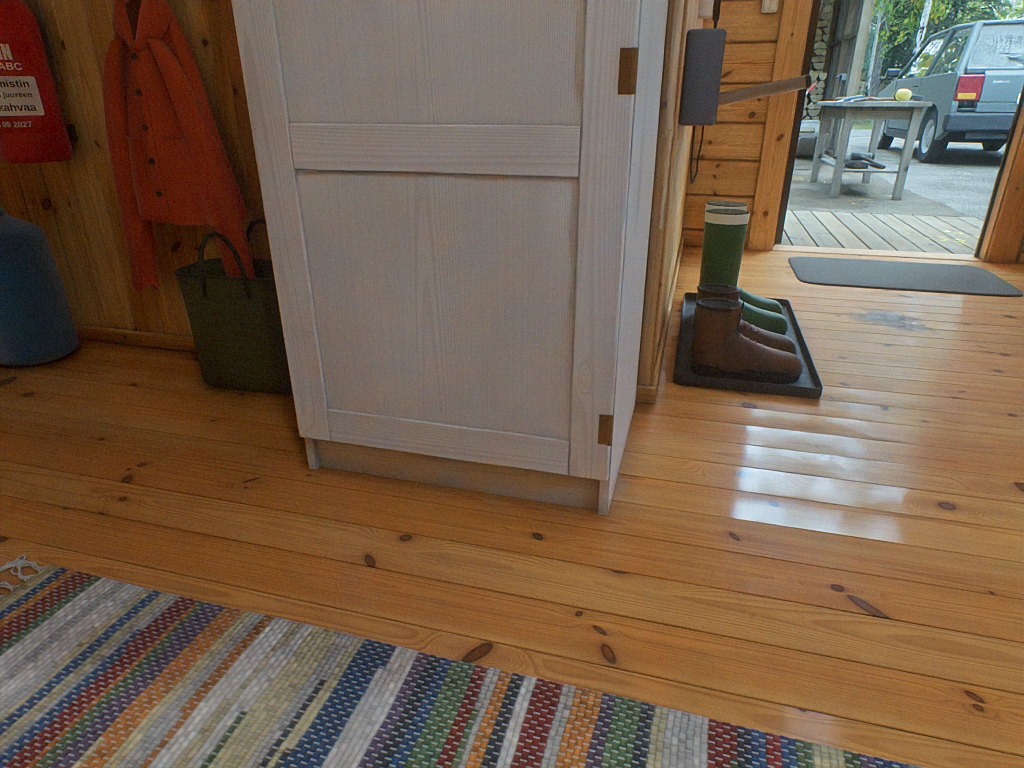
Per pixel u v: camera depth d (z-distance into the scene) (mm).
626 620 909
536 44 856
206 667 826
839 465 1292
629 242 987
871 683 810
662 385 1655
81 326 1960
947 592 959
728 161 3035
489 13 857
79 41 1599
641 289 1345
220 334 1565
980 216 4010
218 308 1536
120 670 822
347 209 1024
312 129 982
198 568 1011
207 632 880
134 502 1178
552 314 1000
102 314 1933
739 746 724
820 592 960
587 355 1006
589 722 752
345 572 1002
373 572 1002
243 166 1612
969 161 7548
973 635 882
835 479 1245
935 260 2933
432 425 1138
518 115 898
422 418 1143
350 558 1032
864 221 3877
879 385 1653
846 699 788
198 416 1497
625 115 856
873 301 2339
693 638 878
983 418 1481
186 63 1469
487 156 927
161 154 1534
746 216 1853
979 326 2082
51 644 861
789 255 3032
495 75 885
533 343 1028
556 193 925
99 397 1594
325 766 703
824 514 1140
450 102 916
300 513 1146
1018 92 6476
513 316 1019
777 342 1759
